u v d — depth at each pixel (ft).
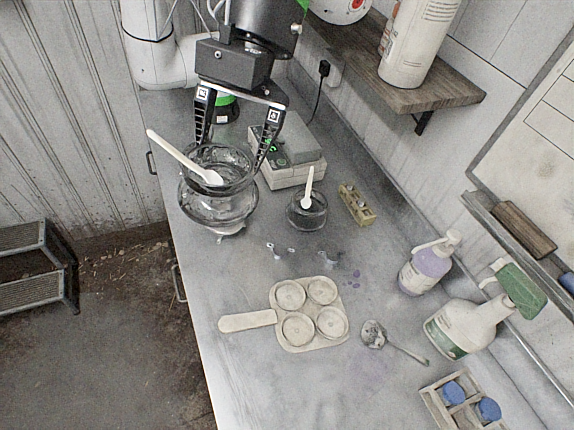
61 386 4.357
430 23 1.554
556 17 1.542
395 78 1.790
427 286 2.354
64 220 4.843
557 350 1.908
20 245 4.205
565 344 1.857
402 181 2.806
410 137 2.598
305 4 1.261
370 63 1.978
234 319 2.184
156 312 5.134
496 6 1.777
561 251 1.719
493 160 1.949
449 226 2.441
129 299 5.209
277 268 2.512
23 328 4.744
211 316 2.214
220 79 1.113
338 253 2.644
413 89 1.840
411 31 1.604
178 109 3.619
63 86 3.477
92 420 4.170
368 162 3.123
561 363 1.904
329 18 1.599
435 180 2.462
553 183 1.678
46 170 4.129
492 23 1.817
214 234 2.635
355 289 2.484
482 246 2.215
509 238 1.801
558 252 1.733
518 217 1.799
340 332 2.241
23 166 3.973
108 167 4.447
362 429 1.910
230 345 2.111
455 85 1.938
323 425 1.898
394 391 2.063
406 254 2.756
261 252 2.585
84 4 3.025
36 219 4.636
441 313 2.131
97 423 4.157
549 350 1.952
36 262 5.272
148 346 4.807
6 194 4.166
